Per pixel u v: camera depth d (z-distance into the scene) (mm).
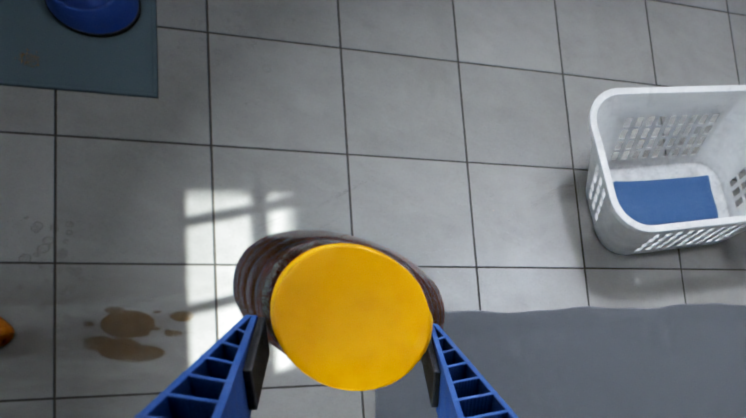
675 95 1398
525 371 1446
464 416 143
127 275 1224
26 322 1159
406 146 1447
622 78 1669
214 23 1353
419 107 1473
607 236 1492
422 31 1506
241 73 1355
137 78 1284
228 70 1347
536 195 1533
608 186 1296
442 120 1486
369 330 149
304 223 1347
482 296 1448
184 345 1236
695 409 1572
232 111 1336
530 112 1564
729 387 1615
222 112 1329
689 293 1628
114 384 1188
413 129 1459
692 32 1770
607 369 1513
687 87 1401
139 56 1292
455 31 1535
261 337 153
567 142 1584
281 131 1362
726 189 1695
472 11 1558
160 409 114
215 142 1315
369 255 144
